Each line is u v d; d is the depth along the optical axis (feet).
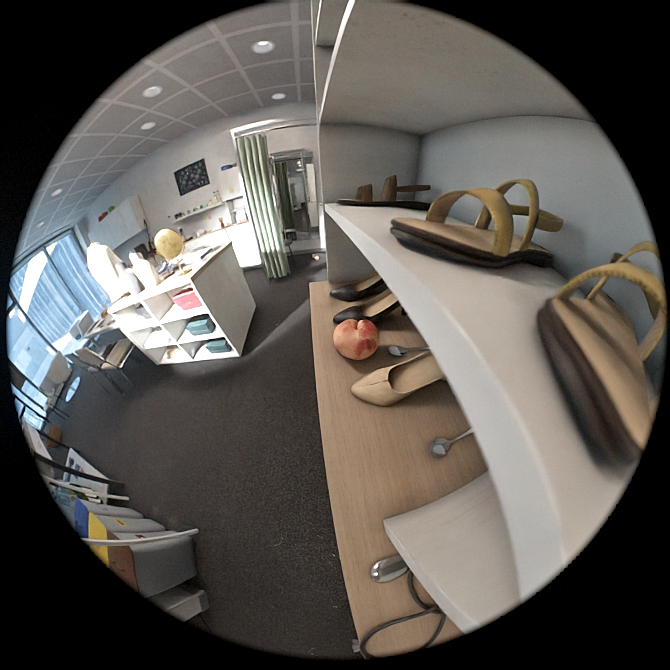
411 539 0.267
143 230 6.103
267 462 2.738
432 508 0.436
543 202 0.315
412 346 1.221
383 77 0.253
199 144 4.329
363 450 0.743
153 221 6.192
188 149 4.264
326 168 1.071
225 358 4.709
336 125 0.804
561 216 0.258
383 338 1.293
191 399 3.625
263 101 3.433
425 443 0.731
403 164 1.076
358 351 1.004
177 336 3.716
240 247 8.042
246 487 2.299
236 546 1.334
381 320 1.441
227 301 4.088
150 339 3.579
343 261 1.758
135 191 4.289
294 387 4.051
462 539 0.173
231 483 2.304
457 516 0.294
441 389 0.951
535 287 0.228
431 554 0.167
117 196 3.710
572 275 0.290
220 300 3.731
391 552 0.351
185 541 0.976
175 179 5.110
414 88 0.288
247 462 2.688
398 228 0.313
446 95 0.269
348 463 0.699
